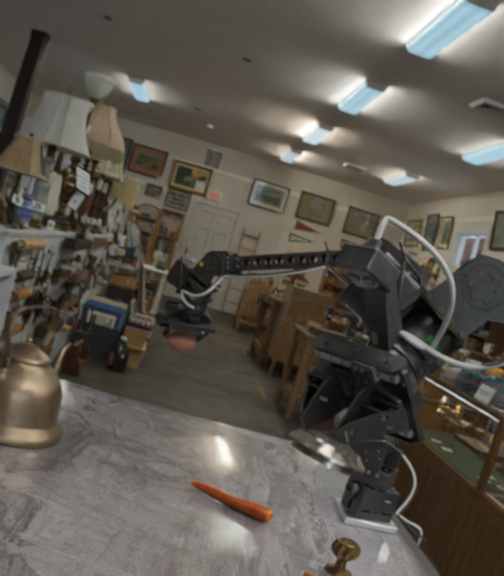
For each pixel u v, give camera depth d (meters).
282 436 4.926
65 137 3.446
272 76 7.213
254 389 6.424
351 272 0.578
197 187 13.386
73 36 7.665
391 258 0.625
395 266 0.575
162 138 13.273
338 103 7.554
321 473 1.580
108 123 4.567
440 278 11.094
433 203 12.441
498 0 3.849
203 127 11.737
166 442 1.483
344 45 5.570
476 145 7.498
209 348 8.187
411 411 0.569
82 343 5.301
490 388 2.842
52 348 4.627
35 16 7.142
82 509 1.008
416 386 0.570
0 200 2.737
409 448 3.398
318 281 13.777
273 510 1.247
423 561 1.182
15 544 0.832
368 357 0.577
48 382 1.229
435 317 0.632
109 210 6.646
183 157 13.340
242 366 7.562
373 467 1.294
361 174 11.920
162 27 6.464
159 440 1.483
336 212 13.696
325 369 0.644
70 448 1.260
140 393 4.987
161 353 6.905
